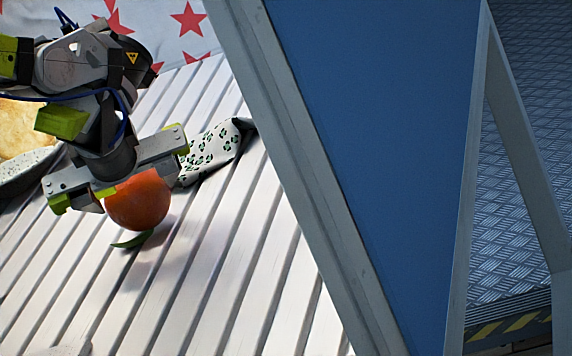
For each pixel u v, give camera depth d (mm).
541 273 2579
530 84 3490
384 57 1127
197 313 1278
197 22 2089
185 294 1322
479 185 3056
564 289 2050
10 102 1930
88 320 1361
